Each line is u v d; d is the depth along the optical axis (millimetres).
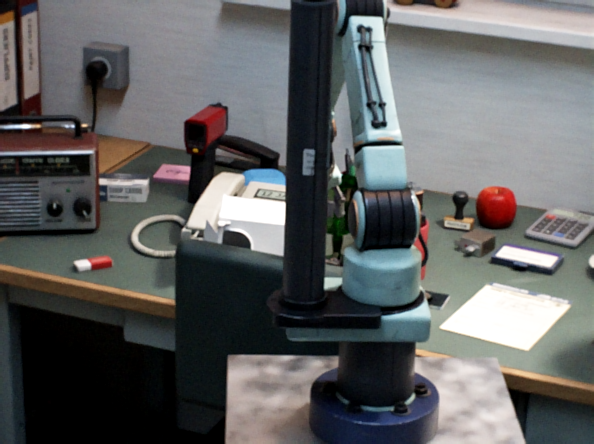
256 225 2388
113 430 3408
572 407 2201
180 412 3332
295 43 1711
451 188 2905
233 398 2010
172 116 3086
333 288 1909
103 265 2497
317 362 2118
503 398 2036
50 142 2591
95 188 2608
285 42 2934
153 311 2402
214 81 3022
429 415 1900
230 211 2407
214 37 2989
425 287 2473
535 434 2239
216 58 3003
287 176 1777
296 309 1821
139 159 3019
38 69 3037
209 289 2257
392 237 1825
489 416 1987
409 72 2858
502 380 2085
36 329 3407
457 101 2841
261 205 2450
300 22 1698
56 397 3128
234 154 3061
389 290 1838
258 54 2965
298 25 1700
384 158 1842
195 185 2788
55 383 3127
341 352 1904
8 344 2591
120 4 3044
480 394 2044
